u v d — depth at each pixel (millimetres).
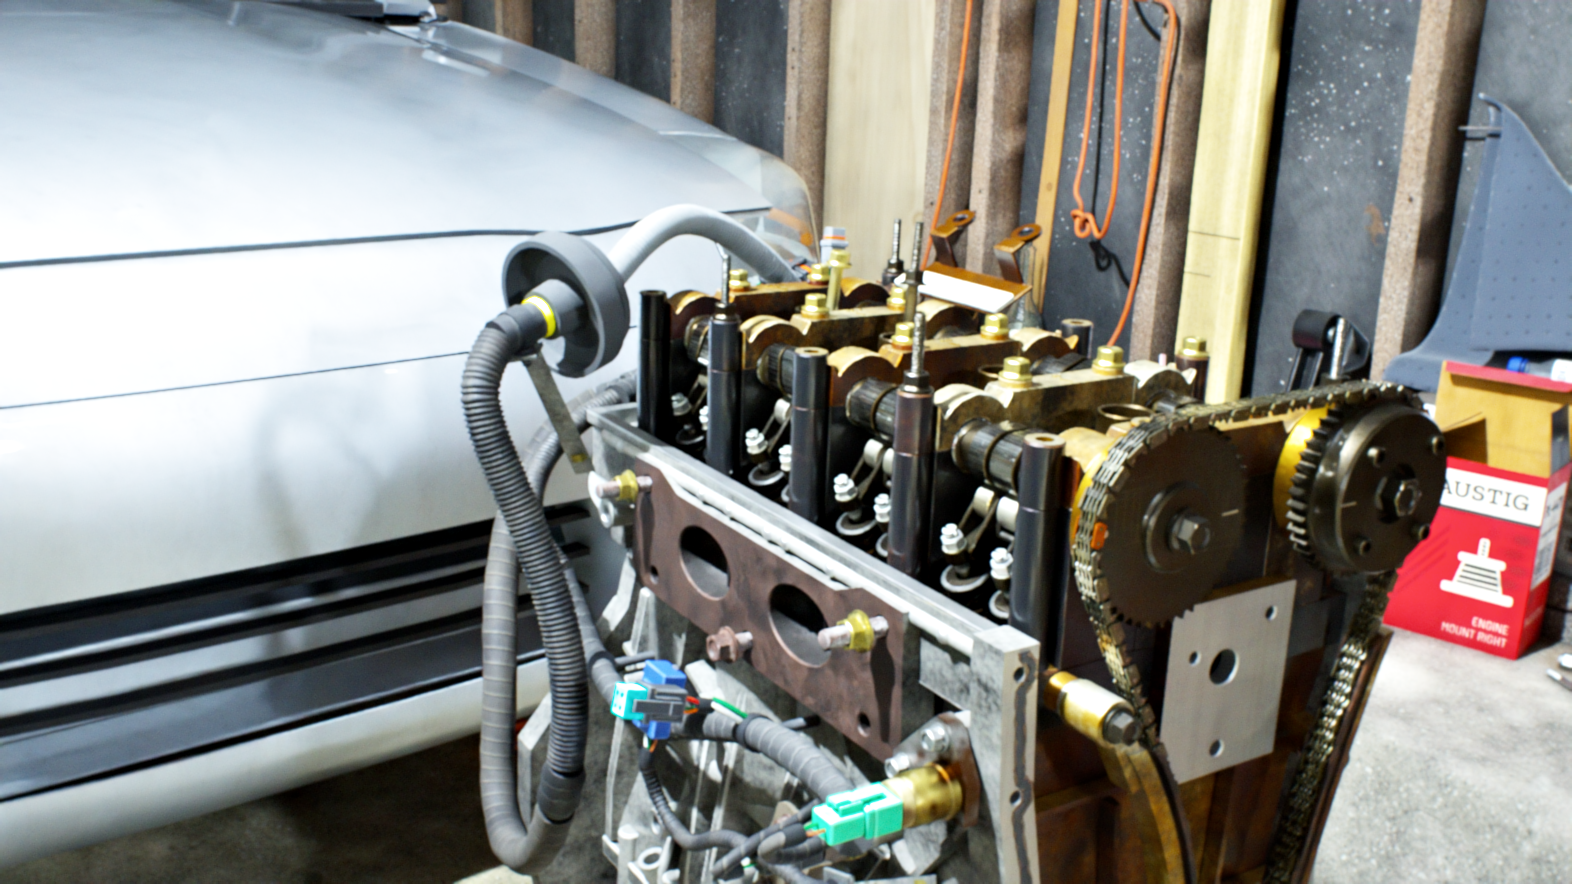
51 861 1594
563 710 876
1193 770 732
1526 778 1482
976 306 941
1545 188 1823
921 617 696
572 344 923
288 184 1404
